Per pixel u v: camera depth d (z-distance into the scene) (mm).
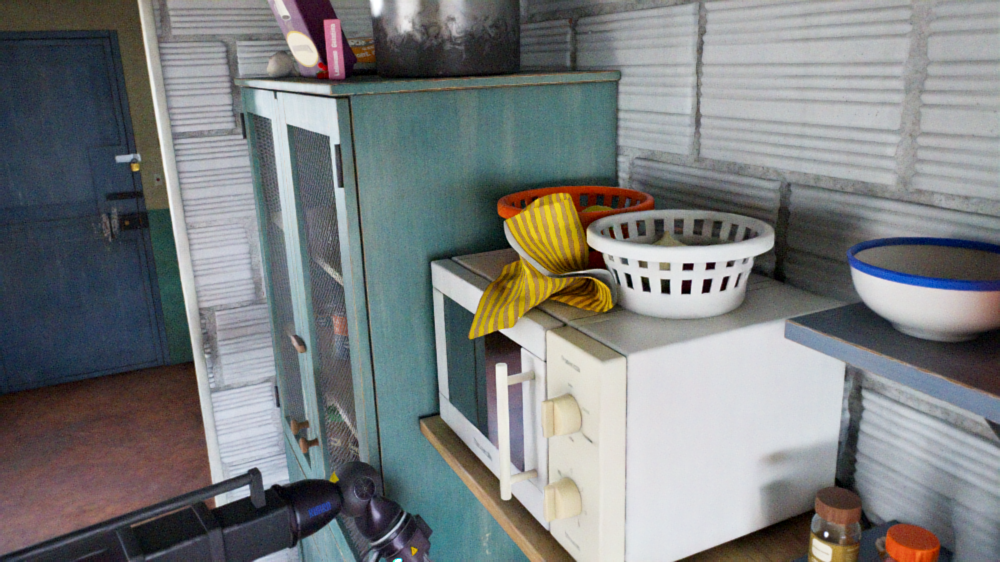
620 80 1211
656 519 783
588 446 752
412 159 1094
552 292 876
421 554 1043
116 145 4547
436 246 1141
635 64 1172
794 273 947
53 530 3230
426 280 1147
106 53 4418
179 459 3774
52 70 4327
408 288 1137
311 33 1314
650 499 773
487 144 1139
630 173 1234
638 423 742
